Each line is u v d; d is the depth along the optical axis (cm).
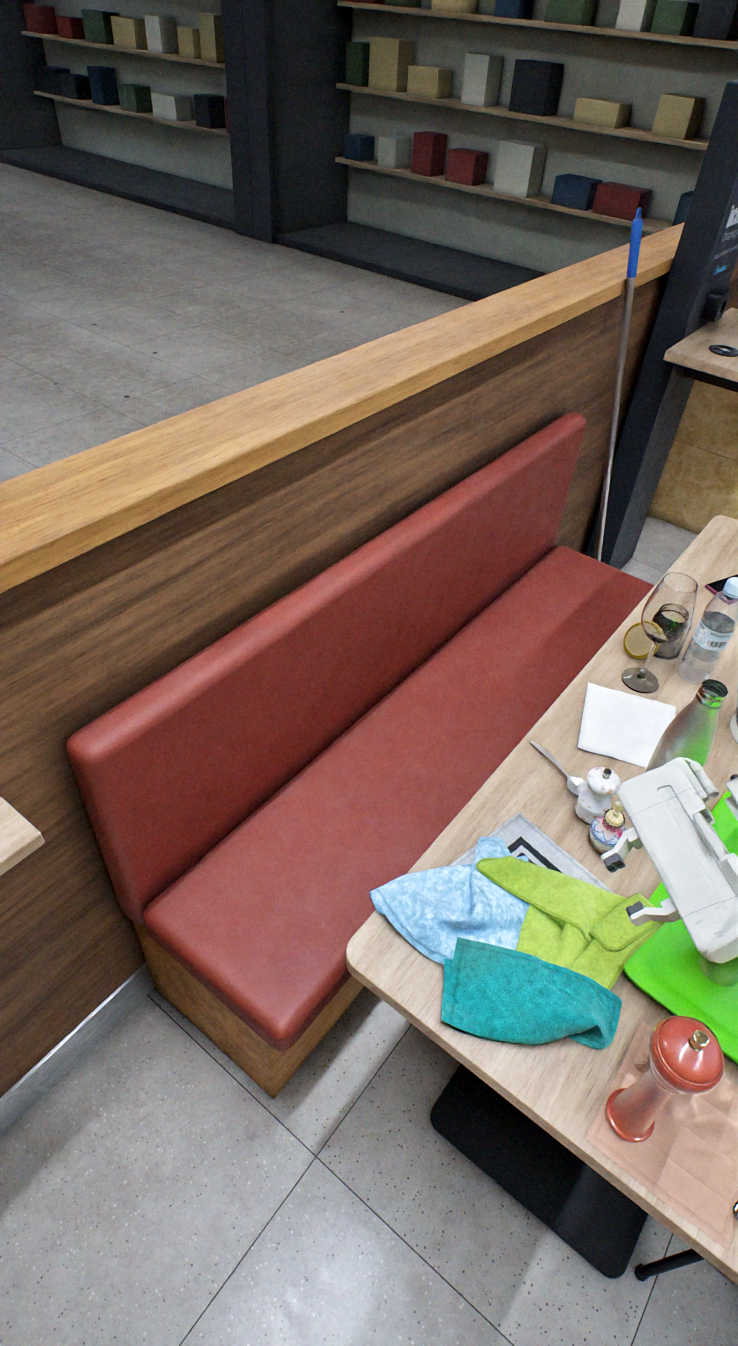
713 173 195.2
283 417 115.4
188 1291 124.8
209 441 107.7
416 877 101.2
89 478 97.5
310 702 144.5
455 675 177.2
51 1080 144.7
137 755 108.7
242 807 141.8
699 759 103.8
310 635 132.9
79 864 122.1
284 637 126.2
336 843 140.0
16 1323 120.4
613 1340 124.0
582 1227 133.9
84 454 102.2
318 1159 140.2
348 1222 133.4
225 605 121.9
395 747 158.9
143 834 119.2
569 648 187.7
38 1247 127.7
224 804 135.7
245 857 136.4
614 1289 129.0
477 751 159.8
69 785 111.4
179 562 108.6
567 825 111.5
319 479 126.9
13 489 94.2
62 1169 136.2
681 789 76.0
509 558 198.4
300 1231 131.9
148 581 105.3
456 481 169.5
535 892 99.1
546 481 194.3
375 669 161.9
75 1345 119.0
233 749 129.5
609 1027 88.9
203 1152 139.7
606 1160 79.3
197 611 116.9
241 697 124.0
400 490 150.9
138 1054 151.6
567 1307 126.7
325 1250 130.2
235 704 123.5
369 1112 146.7
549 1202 136.4
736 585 124.1
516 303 168.0
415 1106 148.1
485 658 182.6
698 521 318.6
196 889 130.9
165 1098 146.0
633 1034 89.3
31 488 94.7
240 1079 149.5
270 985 119.3
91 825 120.0
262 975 120.4
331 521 135.8
